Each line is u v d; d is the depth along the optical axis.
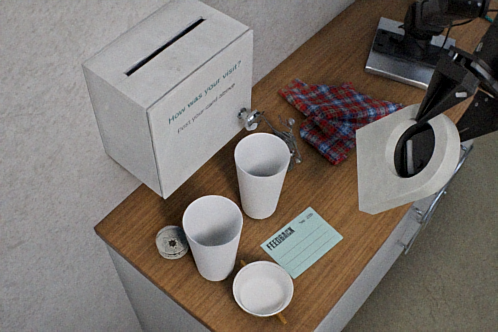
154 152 0.755
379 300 1.760
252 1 0.996
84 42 0.714
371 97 1.161
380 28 1.274
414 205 1.231
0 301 0.859
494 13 1.386
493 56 0.639
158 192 0.844
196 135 0.812
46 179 0.805
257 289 0.910
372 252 0.969
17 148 0.716
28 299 0.929
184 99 0.731
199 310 0.901
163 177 0.802
